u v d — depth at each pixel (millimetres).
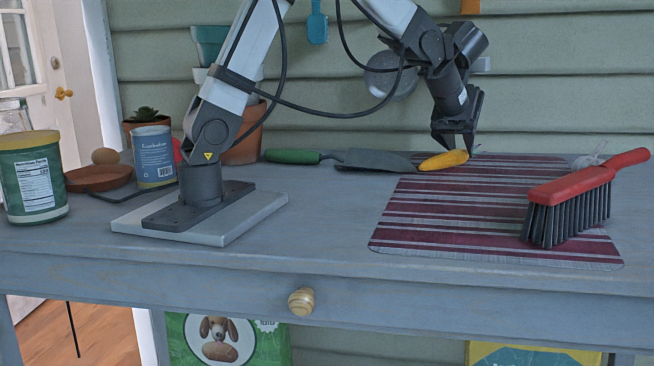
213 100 715
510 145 1097
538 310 608
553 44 1017
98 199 885
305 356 1378
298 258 635
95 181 974
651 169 918
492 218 726
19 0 2235
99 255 703
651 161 966
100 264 738
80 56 3785
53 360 1932
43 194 767
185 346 1180
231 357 1153
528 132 1084
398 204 796
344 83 1141
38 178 758
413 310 645
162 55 1214
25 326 2165
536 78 1049
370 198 832
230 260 657
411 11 806
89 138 3975
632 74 1006
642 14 972
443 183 887
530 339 628
